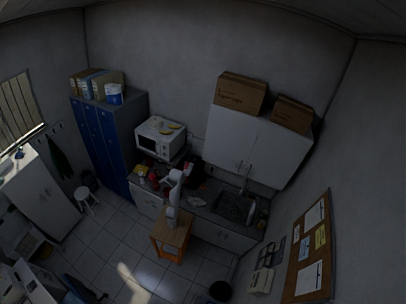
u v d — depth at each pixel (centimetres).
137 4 123.4
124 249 213.5
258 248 169.0
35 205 139.5
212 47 130.2
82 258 185.7
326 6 55.0
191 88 162.7
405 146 34.4
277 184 151.8
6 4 31.4
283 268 93.4
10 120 243.5
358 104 73.2
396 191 34.5
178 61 149.7
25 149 134.8
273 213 175.8
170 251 203.6
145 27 137.5
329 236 62.7
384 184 41.6
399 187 33.6
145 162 228.0
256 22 104.5
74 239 202.5
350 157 71.3
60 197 177.8
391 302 17.5
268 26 103.0
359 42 75.1
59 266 164.4
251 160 148.1
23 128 286.2
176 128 181.3
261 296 98.4
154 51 151.4
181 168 212.9
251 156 145.6
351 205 58.0
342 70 97.1
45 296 88.8
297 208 118.9
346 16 54.0
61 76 162.5
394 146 40.4
